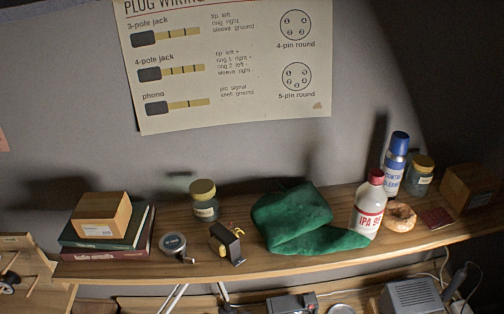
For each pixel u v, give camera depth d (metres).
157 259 0.602
